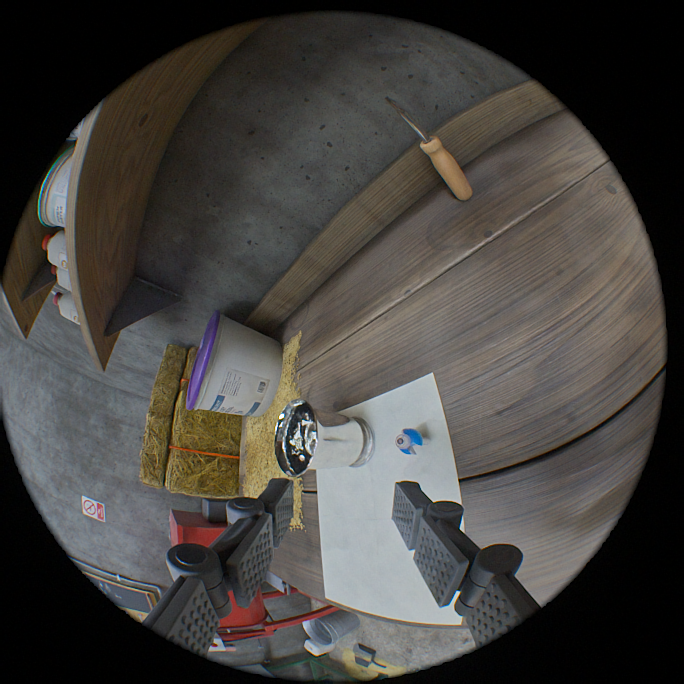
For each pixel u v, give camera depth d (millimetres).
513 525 107
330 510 262
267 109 200
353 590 177
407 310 281
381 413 261
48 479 332
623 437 52
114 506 646
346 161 287
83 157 52
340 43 99
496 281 194
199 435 538
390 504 205
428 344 242
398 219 352
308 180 312
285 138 246
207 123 196
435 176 283
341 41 95
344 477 267
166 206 300
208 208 327
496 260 198
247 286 500
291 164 285
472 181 241
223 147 240
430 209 297
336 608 700
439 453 190
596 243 97
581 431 94
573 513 66
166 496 921
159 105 96
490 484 141
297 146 260
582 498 66
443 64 108
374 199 326
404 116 159
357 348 333
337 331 385
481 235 218
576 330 118
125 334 590
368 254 387
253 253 426
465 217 242
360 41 93
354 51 114
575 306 121
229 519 67
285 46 99
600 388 88
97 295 239
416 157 259
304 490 321
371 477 238
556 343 133
